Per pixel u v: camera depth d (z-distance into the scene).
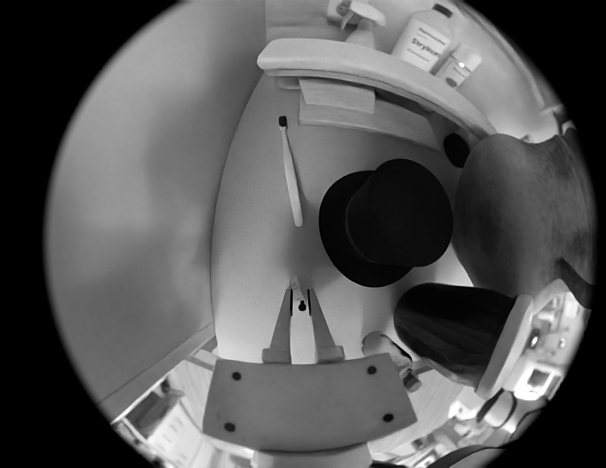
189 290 0.122
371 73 0.102
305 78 0.142
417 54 0.101
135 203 0.054
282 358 0.090
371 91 0.160
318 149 0.200
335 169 0.200
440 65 0.146
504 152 0.069
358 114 0.204
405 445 0.648
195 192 0.130
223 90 0.117
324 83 0.152
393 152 0.217
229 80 0.118
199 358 0.172
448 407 0.195
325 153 0.201
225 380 0.061
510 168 0.064
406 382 0.090
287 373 0.075
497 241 0.087
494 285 0.095
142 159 0.051
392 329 0.188
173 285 0.098
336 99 0.183
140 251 0.062
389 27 0.093
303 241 0.185
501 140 0.072
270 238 0.181
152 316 0.065
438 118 0.259
